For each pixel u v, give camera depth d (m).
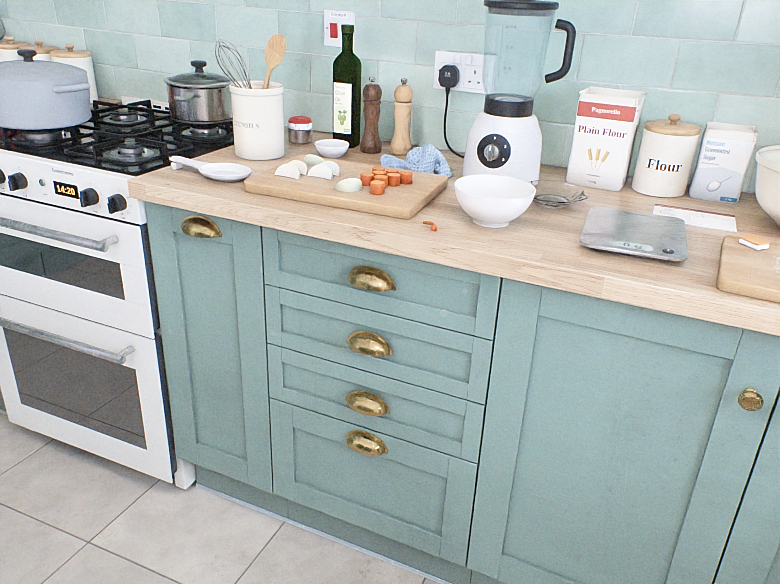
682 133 1.362
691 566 1.225
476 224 1.228
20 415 1.936
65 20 2.073
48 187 1.525
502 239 1.164
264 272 1.377
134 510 1.779
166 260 1.481
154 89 2.034
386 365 1.339
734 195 1.392
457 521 1.422
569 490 1.281
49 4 2.074
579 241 1.130
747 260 1.068
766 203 1.229
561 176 1.544
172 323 1.553
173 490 1.850
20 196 1.577
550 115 1.580
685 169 1.402
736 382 1.060
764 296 0.980
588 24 1.474
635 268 1.072
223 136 1.729
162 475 1.766
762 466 1.097
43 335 1.642
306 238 1.299
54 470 1.906
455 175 1.517
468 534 1.424
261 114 1.512
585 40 1.488
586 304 1.113
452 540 1.449
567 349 1.168
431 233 1.176
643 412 1.155
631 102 1.370
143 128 1.829
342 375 1.398
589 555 1.322
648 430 1.164
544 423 1.246
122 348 1.631
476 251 1.114
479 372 1.253
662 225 1.209
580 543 1.319
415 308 1.257
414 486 1.446
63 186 1.502
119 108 2.047
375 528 1.536
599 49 1.483
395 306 1.274
